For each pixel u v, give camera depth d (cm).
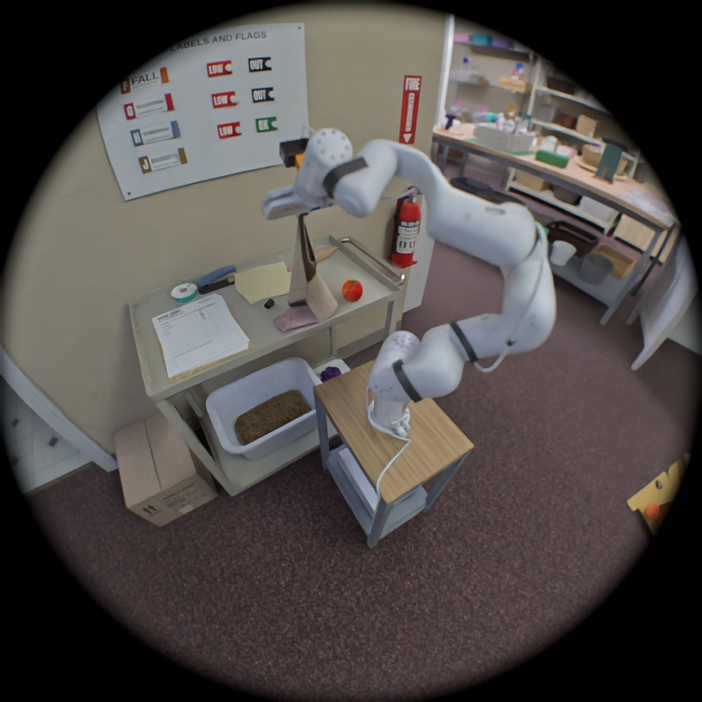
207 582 111.9
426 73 106.0
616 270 230.9
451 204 45.4
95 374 109.2
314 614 106.2
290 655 96.2
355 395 96.9
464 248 48.6
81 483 135.4
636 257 303.7
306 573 116.1
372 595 111.0
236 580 113.2
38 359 92.2
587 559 115.5
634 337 212.7
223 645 96.8
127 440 123.7
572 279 227.4
